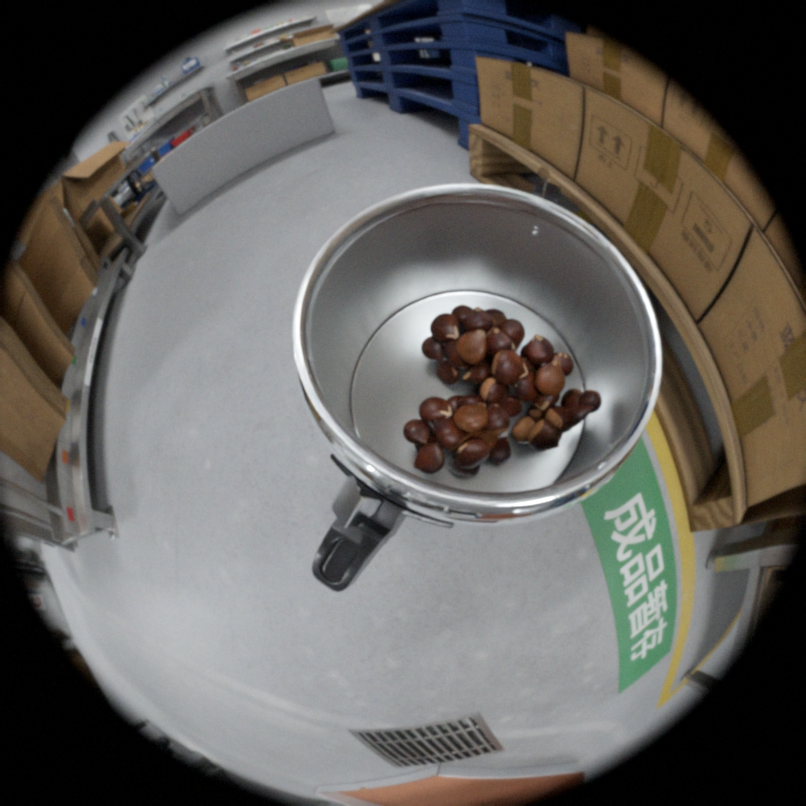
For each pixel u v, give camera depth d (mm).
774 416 80
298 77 1163
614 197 260
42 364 228
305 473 378
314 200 568
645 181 183
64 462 287
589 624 264
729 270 120
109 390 493
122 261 556
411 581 322
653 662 178
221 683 262
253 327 464
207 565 346
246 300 488
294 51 665
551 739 151
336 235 238
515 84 227
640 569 275
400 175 566
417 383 396
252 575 339
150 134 703
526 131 320
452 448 312
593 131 196
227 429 411
